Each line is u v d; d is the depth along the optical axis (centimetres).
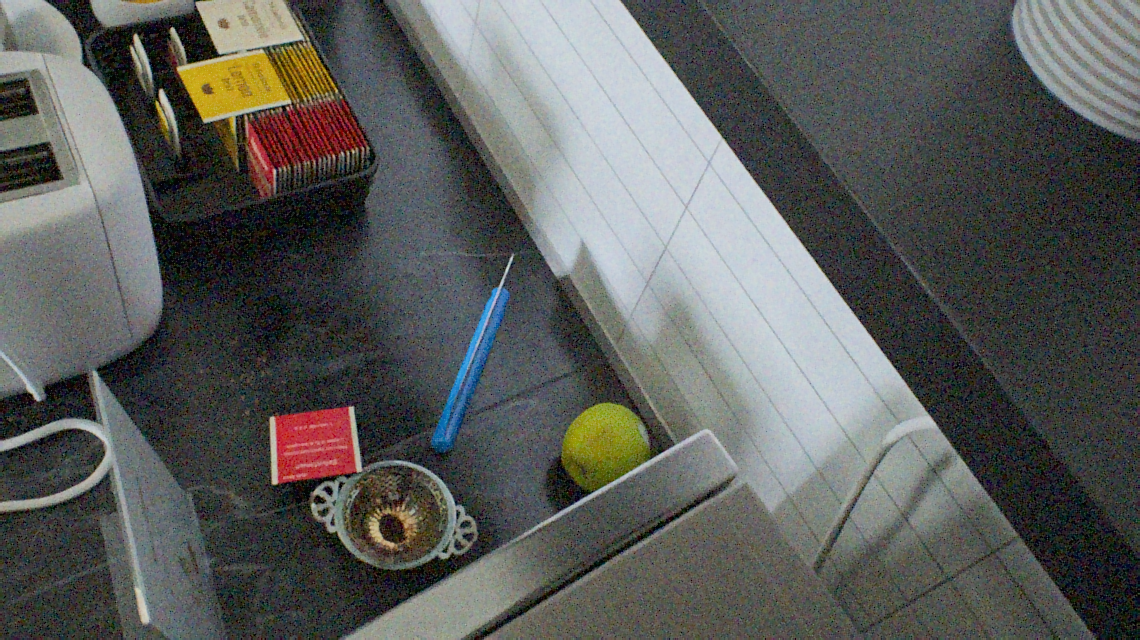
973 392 27.9
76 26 95.0
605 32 73.8
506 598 45.5
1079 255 30.3
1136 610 25.6
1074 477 25.9
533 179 91.2
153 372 78.9
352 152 85.5
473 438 82.6
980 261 29.1
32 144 65.0
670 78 68.9
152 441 76.0
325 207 88.4
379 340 85.3
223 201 88.3
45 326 69.3
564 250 90.6
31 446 73.6
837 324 62.5
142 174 81.0
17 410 74.8
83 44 94.1
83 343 73.2
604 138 78.7
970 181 30.9
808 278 63.4
